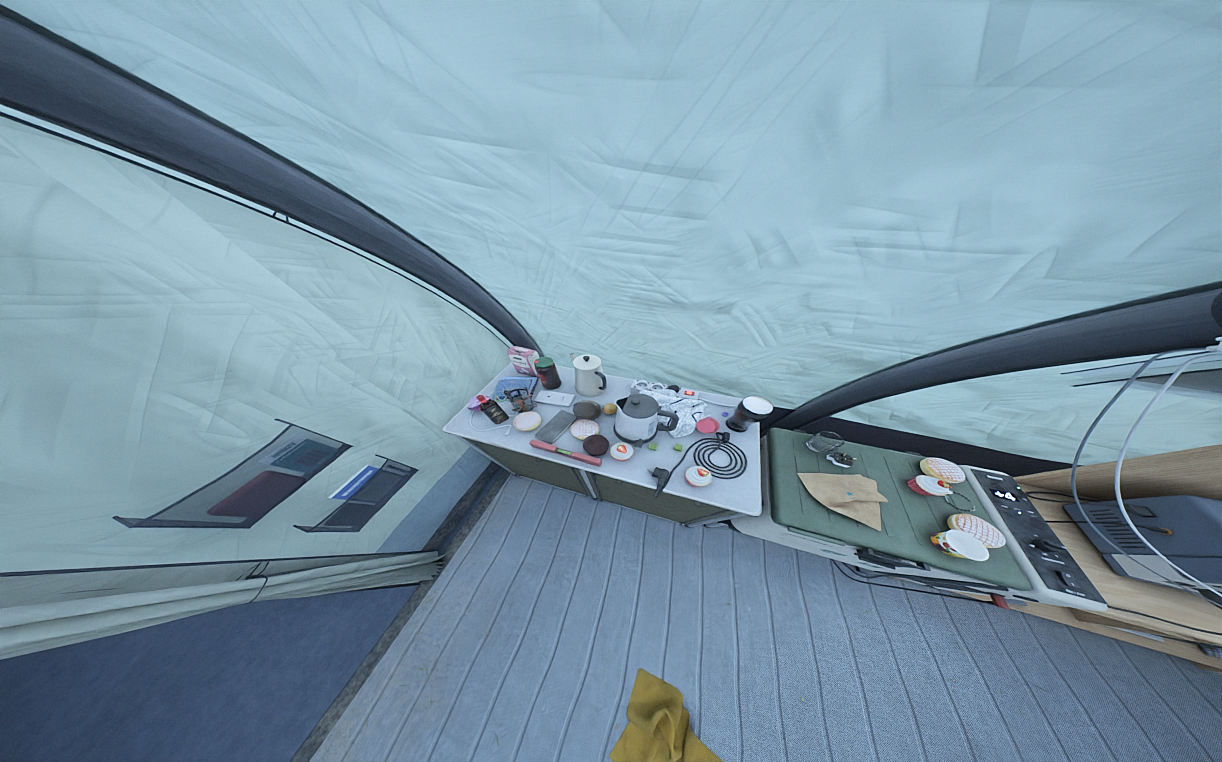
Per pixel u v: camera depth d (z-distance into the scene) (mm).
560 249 538
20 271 318
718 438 798
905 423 1111
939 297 464
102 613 425
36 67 257
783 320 660
